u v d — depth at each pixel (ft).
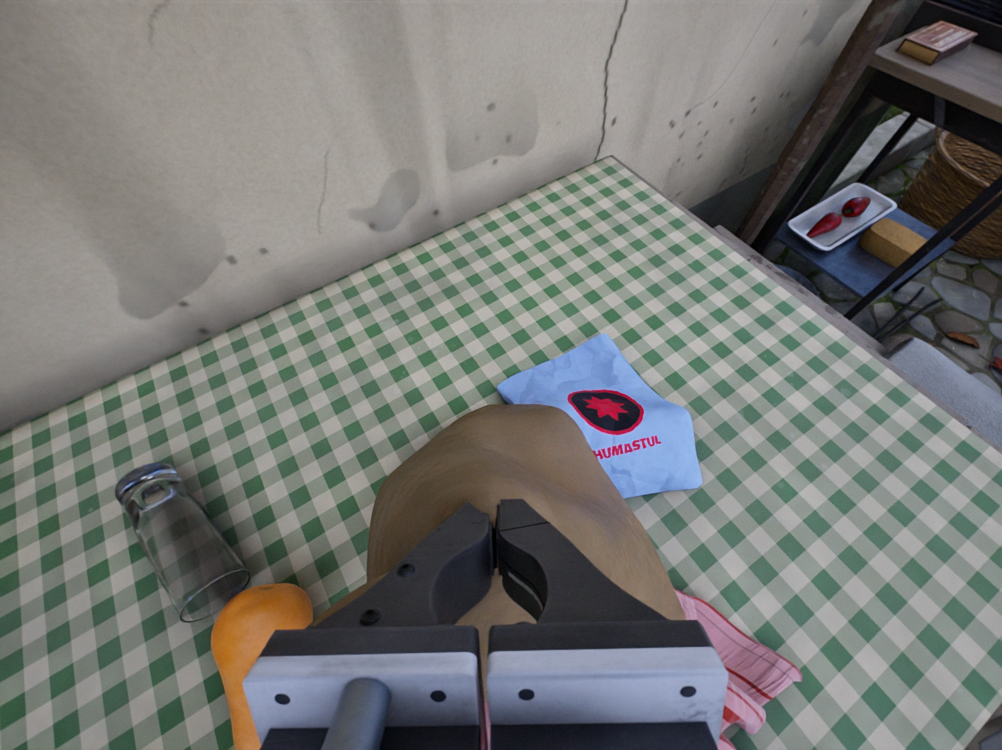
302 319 1.692
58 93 1.061
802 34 2.538
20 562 1.264
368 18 1.300
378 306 1.713
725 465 1.345
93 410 1.514
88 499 1.353
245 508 1.323
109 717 1.071
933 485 1.294
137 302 1.546
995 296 4.692
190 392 1.539
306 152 1.487
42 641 1.159
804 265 4.973
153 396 1.535
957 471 1.313
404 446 1.410
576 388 1.435
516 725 0.253
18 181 1.139
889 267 3.939
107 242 1.356
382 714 0.233
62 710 1.081
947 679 1.058
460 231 1.917
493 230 1.913
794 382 1.484
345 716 0.225
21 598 1.215
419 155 1.735
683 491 1.308
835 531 1.237
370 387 1.526
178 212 1.404
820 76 3.004
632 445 1.234
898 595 1.152
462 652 0.255
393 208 1.854
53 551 1.277
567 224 1.918
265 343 1.638
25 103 1.043
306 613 1.066
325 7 1.224
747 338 1.582
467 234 1.906
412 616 0.321
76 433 1.471
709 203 3.517
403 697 0.249
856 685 1.057
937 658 1.080
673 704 0.247
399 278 1.786
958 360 4.292
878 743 1.002
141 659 1.131
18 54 0.982
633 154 2.494
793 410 1.432
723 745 0.874
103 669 1.123
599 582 0.348
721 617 1.128
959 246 4.939
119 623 1.175
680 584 1.181
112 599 1.206
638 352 1.566
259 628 0.973
